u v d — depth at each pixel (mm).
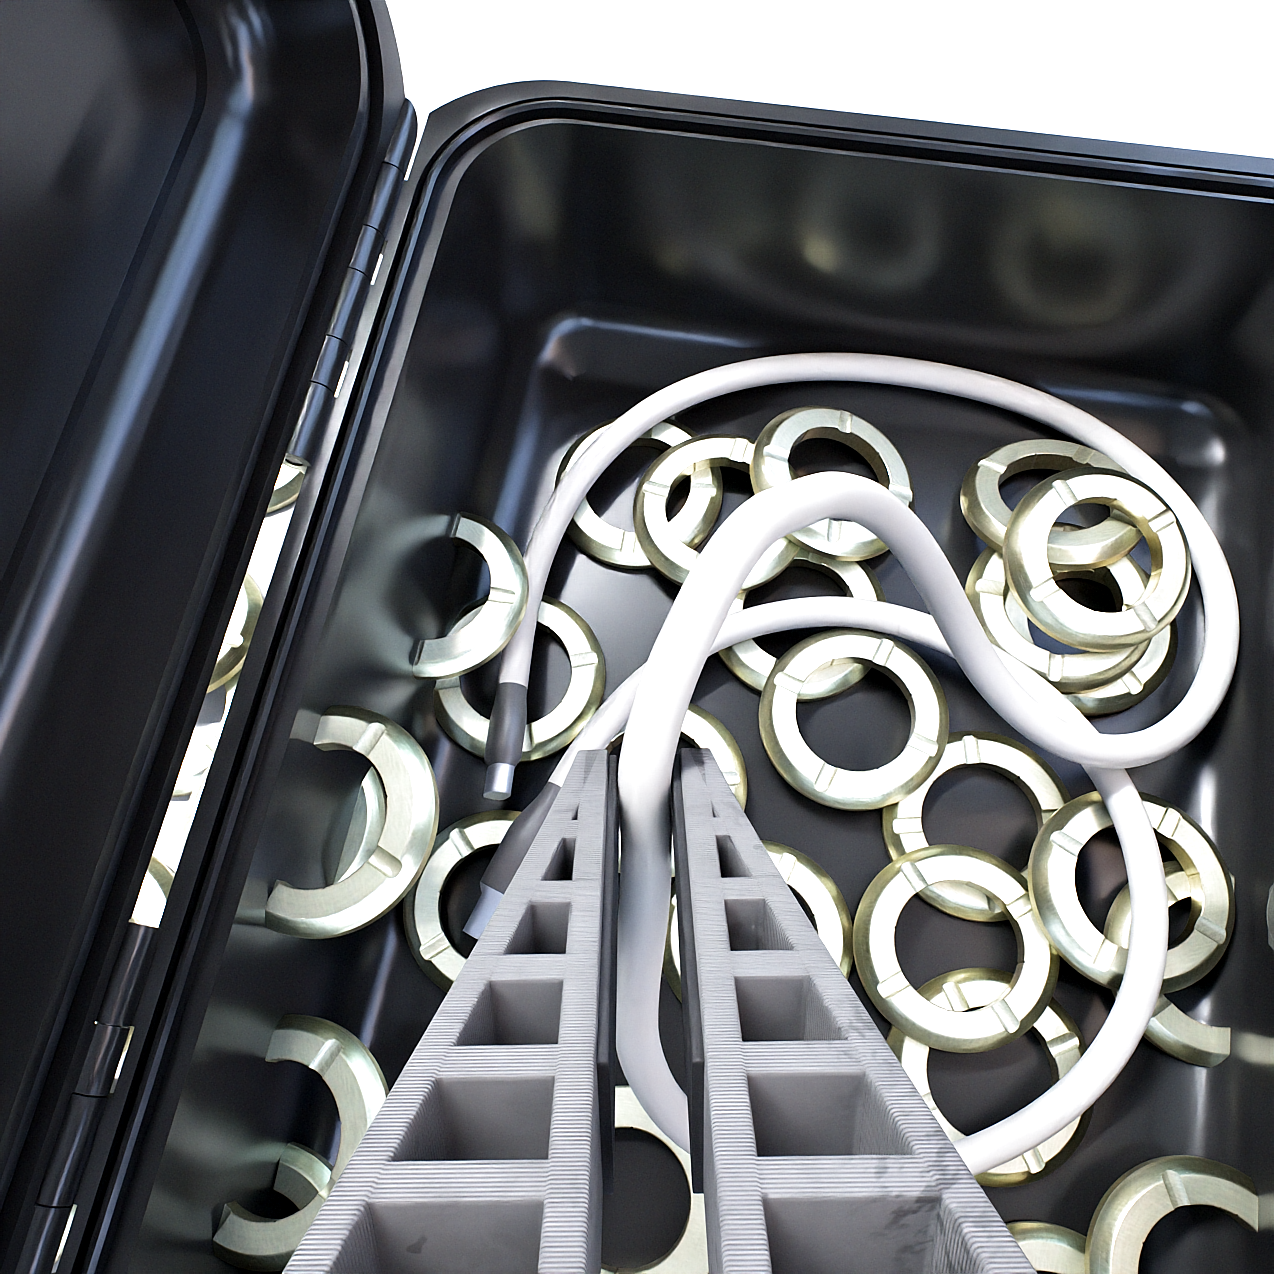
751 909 112
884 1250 81
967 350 261
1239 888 221
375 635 212
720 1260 75
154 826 173
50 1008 157
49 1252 158
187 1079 167
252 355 192
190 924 173
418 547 227
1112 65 305
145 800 175
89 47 183
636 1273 207
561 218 247
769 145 218
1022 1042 221
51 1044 160
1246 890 219
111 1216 160
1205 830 230
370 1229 79
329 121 209
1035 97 302
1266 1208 194
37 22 174
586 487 256
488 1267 82
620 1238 214
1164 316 238
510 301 259
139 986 170
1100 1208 199
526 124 223
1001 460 254
